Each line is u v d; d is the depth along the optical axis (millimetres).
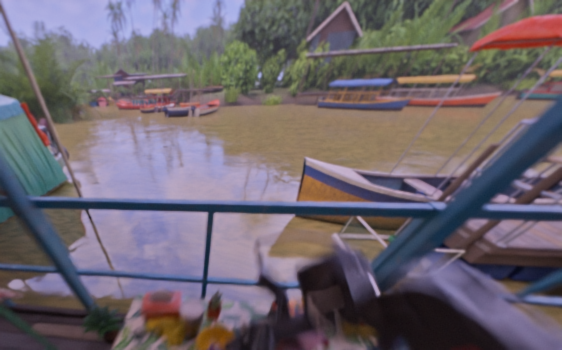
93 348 1550
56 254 1083
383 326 173
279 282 243
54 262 1126
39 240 1008
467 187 647
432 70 19451
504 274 2588
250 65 20181
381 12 20407
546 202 2835
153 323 695
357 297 201
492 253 2241
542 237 2357
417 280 147
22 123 4420
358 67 19714
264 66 23348
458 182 2538
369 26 21175
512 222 2607
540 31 2362
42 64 14350
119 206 883
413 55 17986
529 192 1941
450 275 148
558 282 908
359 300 188
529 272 2535
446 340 147
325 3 22799
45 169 5057
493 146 2242
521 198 1987
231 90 20827
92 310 1391
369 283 206
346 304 199
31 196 930
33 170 4726
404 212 754
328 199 3492
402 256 841
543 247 2139
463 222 688
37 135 4787
